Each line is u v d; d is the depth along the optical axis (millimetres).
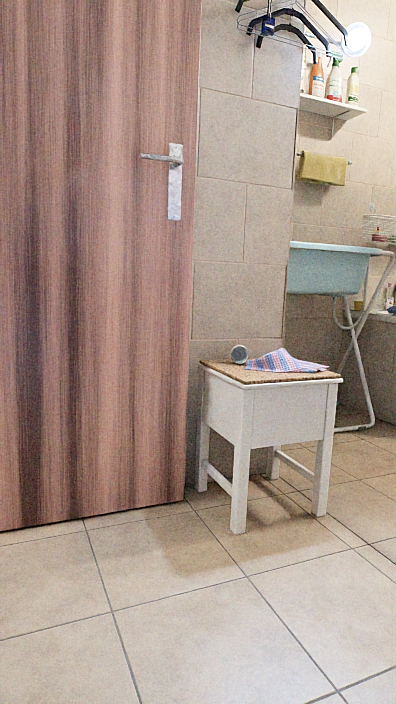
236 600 1004
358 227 2570
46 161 1112
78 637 884
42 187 1118
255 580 1073
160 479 1386
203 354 1487
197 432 1488
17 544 1176
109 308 1235
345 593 1040
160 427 1356
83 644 867
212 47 1330
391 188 2621
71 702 749
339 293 2129
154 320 1292
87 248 1185
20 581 1036
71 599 986
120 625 918
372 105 2471
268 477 1626
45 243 1142
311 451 1908
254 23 1343
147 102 1184
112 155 1171
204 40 1317
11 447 1192
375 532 1302
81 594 1003
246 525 1312
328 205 2464
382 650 881
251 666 833
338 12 2294
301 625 938
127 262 1234
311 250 1968
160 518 1331
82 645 865
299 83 1462
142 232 1236
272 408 1243
